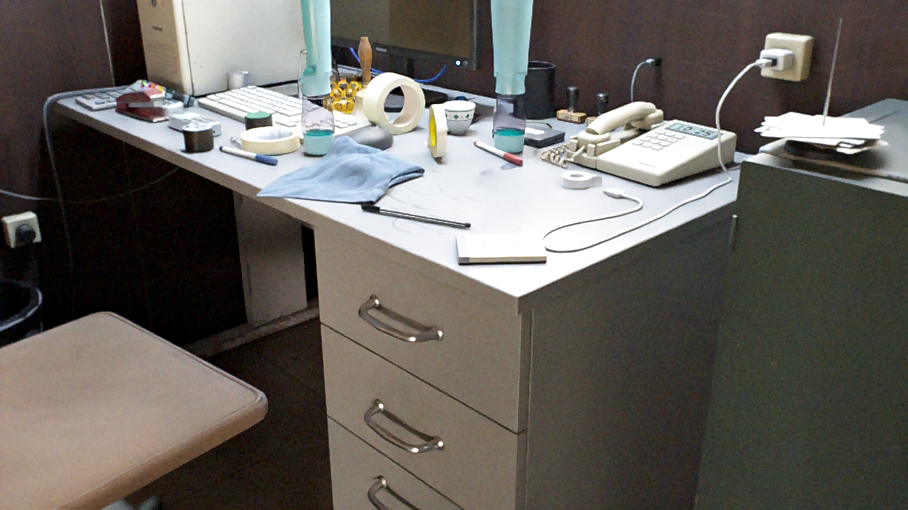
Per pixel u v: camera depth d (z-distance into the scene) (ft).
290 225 7.573
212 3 5.867
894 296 2.908
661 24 4.935
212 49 5.963
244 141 4.701
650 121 4.666
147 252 7.084
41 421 3.861
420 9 5.430
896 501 3.105
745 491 3.589
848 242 2.974
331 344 4.198
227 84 6.120
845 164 3.060
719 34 4.689
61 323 6.739
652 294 3.764
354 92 5.451
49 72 6.146
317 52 4.438
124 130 5.206
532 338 3.215
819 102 4.388
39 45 6.048
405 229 3.634
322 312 4.177
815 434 3.273
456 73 6.294
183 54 5.825
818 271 3.084
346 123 5.036
